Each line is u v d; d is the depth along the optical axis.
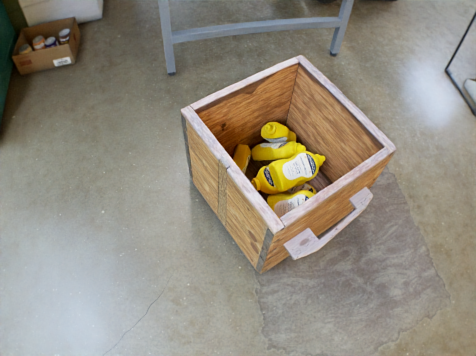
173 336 1.059
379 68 1.668
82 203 1.268
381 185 1.347
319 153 1.291
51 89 1.538
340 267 1.187
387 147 0.969
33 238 1.190
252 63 1.636
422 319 1.092
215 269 1.174
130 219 1.247
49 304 1.078
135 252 1.190
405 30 1.851
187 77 1.580
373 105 1.544
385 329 1.080
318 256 1.205
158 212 1.265
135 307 1.098
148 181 1.323
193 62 1.628
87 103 1.498
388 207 1.302
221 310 1.108
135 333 1.056
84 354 1.008
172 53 1.473
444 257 1.205
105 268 1.156
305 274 1.173
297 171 1.161
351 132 1.076
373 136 0.996
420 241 1.236
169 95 1.526
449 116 1.544
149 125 1.446
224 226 1.241
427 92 1.611
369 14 1.898
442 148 1.449
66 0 1.626
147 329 1.066
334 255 1.208
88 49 1.672
